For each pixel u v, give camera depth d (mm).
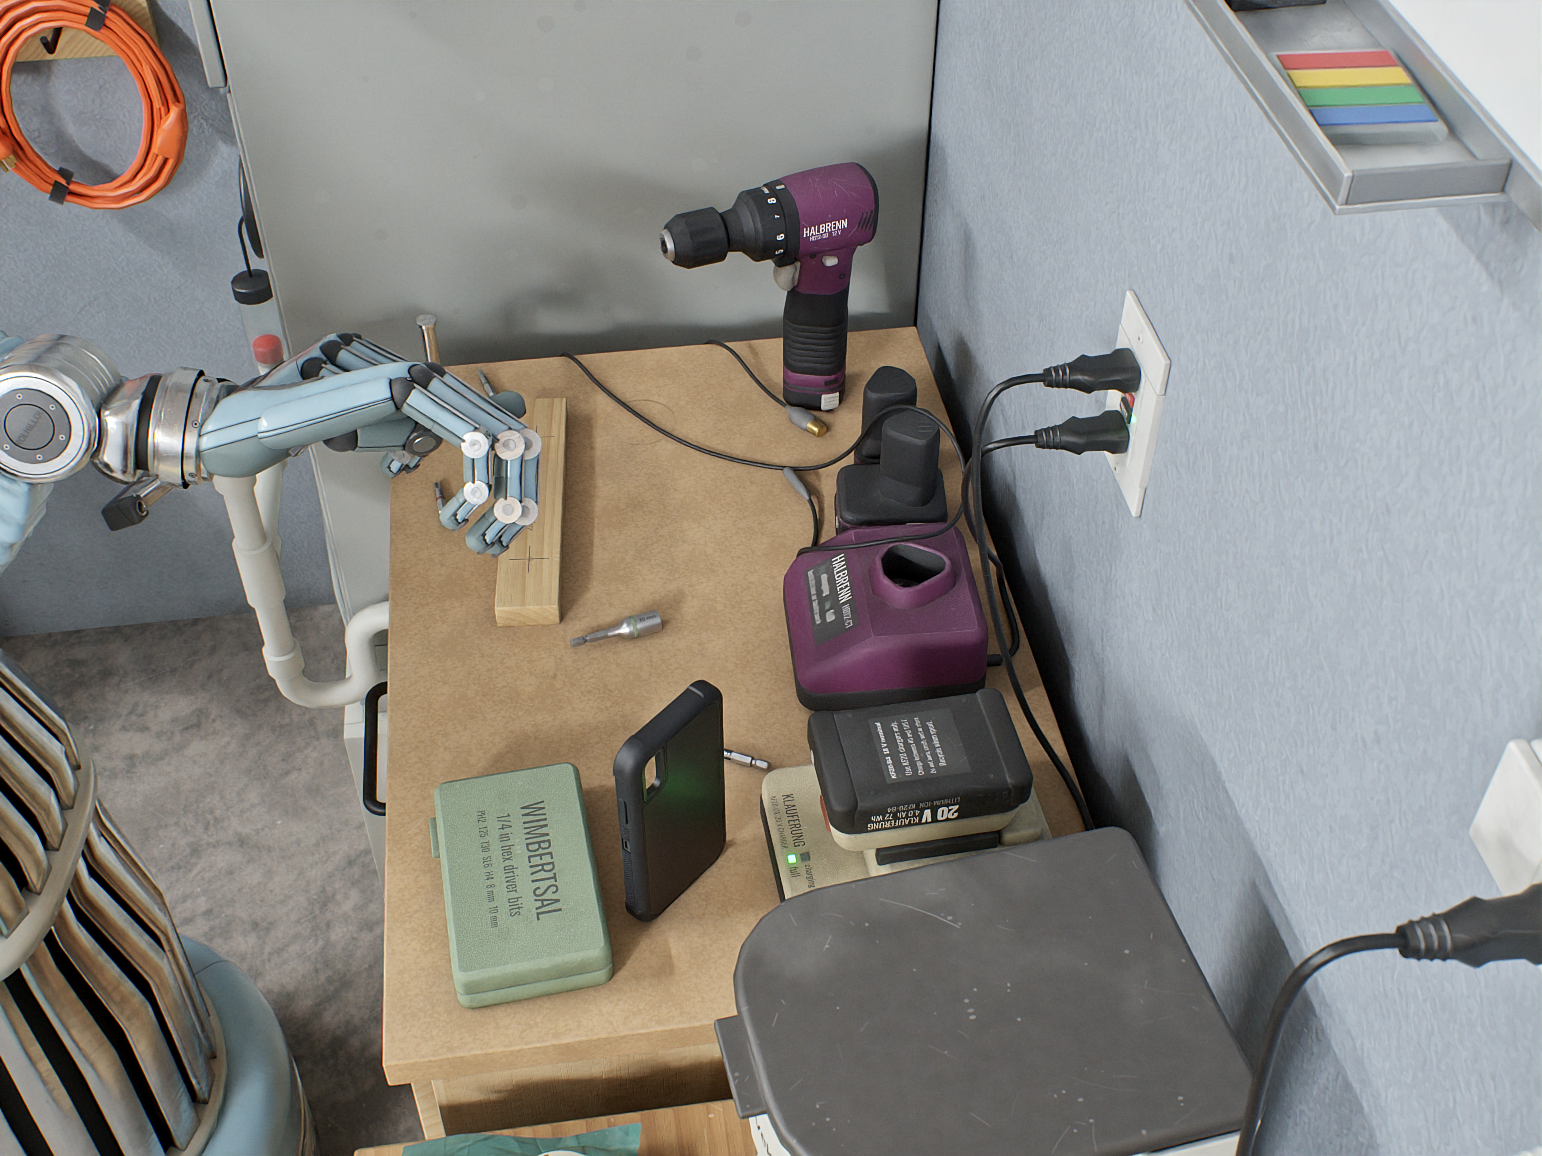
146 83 1891
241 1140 1676
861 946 810
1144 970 801
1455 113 608
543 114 1408
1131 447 1016
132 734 2359
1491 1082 679
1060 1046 773
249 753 2336
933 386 1453
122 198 1981
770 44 1396
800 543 1312
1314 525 790
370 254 1472
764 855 1102
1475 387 640
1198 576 945
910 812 998
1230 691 914
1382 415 714
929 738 1022
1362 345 726
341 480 1633
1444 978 709
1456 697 676
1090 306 1086
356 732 1835
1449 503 667
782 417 1422
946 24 1383
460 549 1306
